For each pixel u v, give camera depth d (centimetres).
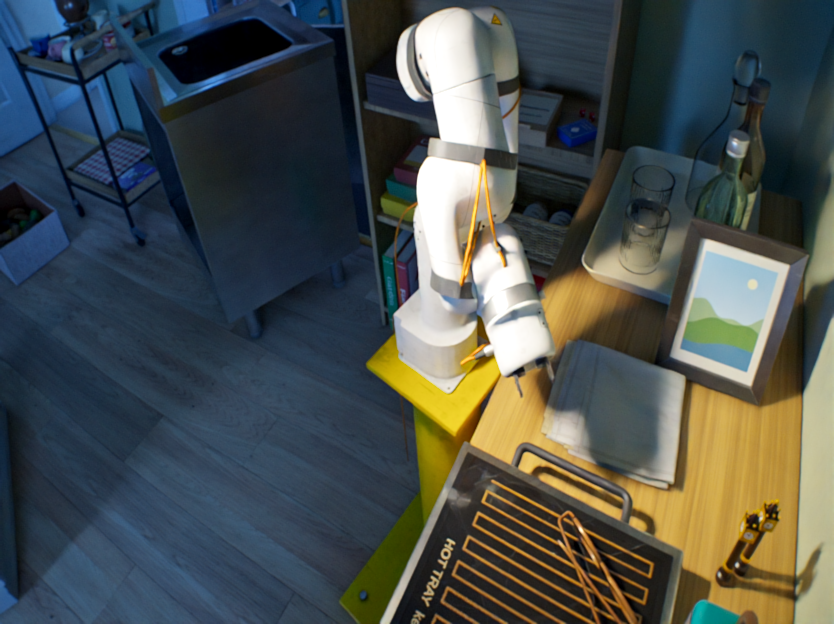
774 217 111.0
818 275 89.2
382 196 187.1
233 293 195.7
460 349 92.0
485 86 62.1
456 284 65.9
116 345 217.9
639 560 62.5
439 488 112.7
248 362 208.3
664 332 84.0
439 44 61.1
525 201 182.4
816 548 60.5
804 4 122.1
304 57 175.2
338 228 213.6
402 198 185.4
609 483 69.5
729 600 63.2
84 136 343.6
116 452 184.2
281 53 177.7
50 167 321.1
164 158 217.3
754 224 106.0
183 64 189.0
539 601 60.3
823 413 70.3
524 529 65.7
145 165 262.5
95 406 197.7
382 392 195.1
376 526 162.5
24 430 191.4
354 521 163.9
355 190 283.0
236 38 206.8
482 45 61.4
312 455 179.7
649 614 58.5
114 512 169.1
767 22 128.0
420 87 68.1
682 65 144.2
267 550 159.5
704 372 83.1
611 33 119.5
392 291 190.7
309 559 157.2
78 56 222.8
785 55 129.5
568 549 61.1
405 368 98.1
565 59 156.9
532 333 65.1
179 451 183.5
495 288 66.2
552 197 176.8
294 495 170.6
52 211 259.3
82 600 150.5
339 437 183.6
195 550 160.3
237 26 205.2
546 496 68.3
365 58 163.5
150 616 147.5
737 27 132.3
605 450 76.8
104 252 259.6
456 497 68.9
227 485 174.2
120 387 203.3
